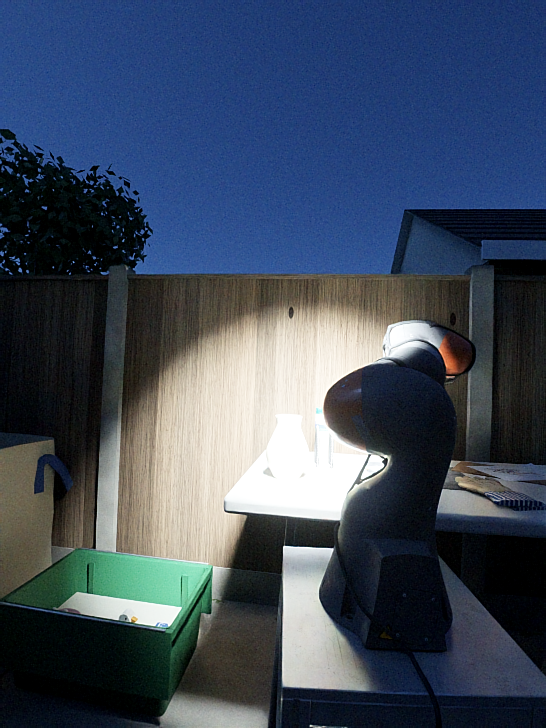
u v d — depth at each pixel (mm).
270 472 1199
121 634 1052
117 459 1788
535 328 1570
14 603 1125
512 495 943
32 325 1896
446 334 965
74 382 1852
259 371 1726
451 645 565
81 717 1055
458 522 852
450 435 610
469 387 1578
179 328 1784
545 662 1340
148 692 1029
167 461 1770
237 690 1190
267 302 1732
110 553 1490
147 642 1040
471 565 1542
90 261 6540
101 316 1843
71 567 1458
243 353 1739
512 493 961
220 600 1697
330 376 1680
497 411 1580
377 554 577
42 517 1630
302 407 1694
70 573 1450
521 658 536
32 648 1086
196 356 1769
